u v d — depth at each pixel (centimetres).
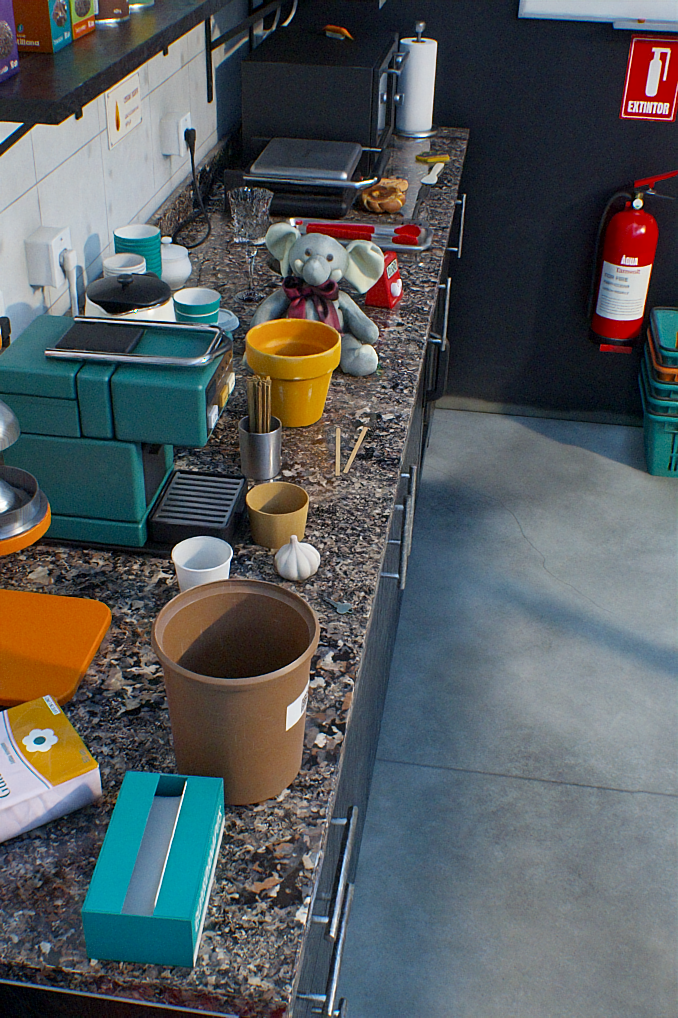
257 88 270.2
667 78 311.3
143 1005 96.6
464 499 328.2
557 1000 194.1
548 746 245.1
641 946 203.6
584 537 313.2
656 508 326.7
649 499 330.7
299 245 189.6
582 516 322.2
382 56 276.9
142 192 227.2
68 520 143.0
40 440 137.2
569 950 202.5
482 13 309.9
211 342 139.9
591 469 344.3
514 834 224.5
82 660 124.6
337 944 124.7
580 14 305.1
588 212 333.9
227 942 97.4
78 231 194.5
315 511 154.6
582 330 353.3
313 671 127.1
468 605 286.2
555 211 335.2
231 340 136.0
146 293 159.2
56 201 183.4
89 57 134.5
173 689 104.8
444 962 199.8
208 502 147.5
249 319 208.2
